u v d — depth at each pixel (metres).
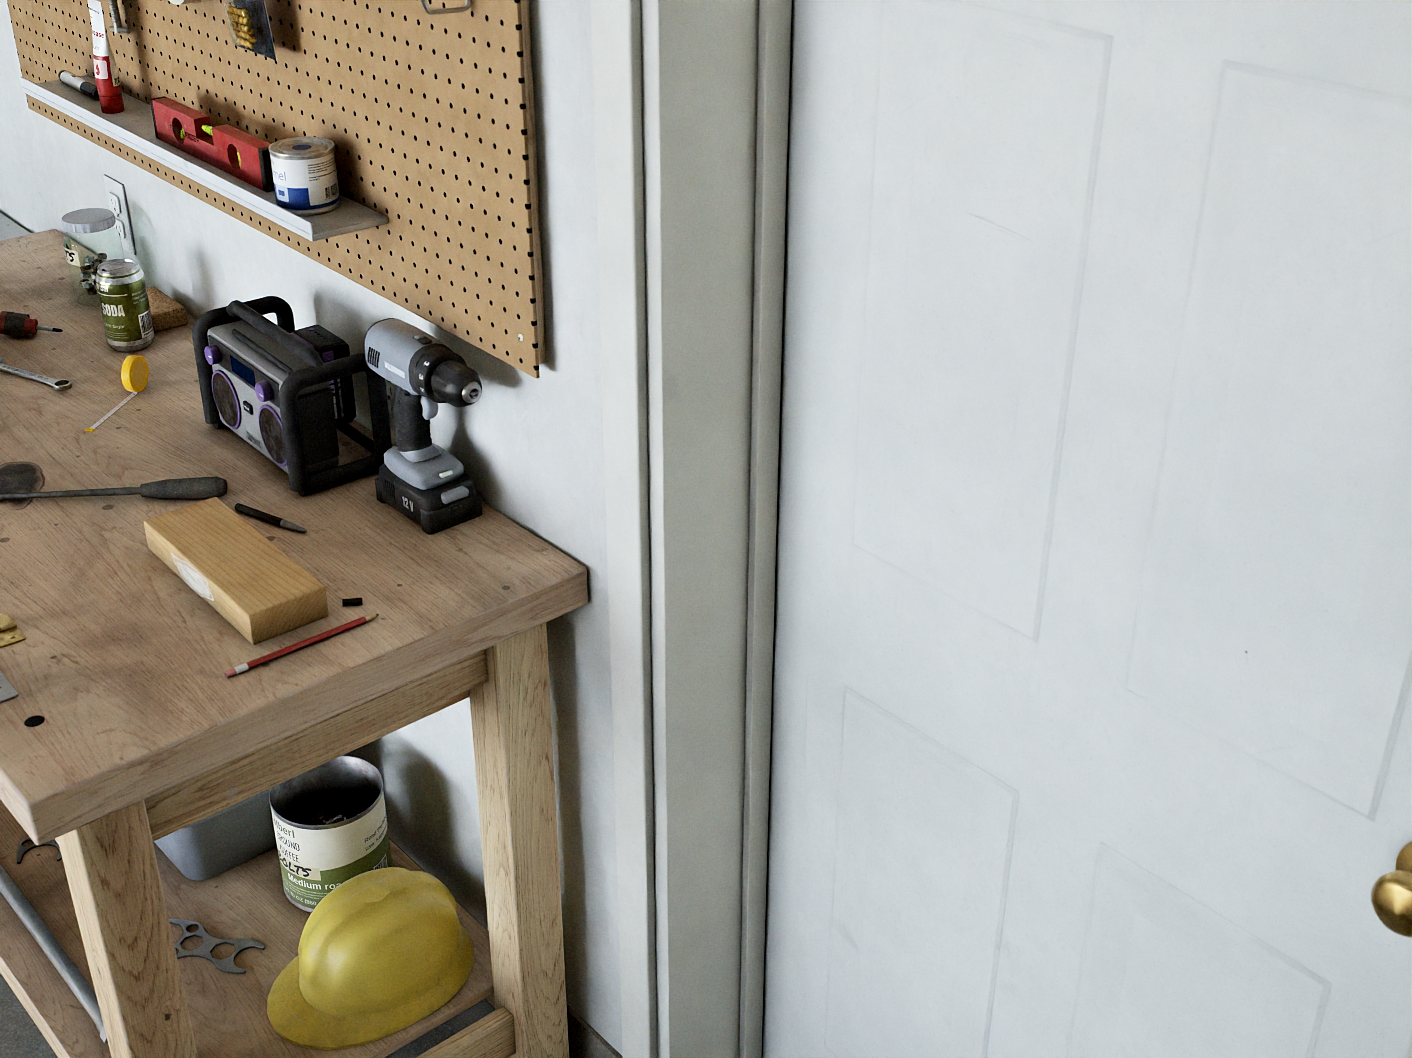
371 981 2.073
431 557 1.853
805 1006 2.091
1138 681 1.476
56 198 2.776
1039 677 1.574
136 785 1.541
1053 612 1.532
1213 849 1.477
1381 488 1.227
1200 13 1.217
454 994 2.150
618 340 1.626
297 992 2.128
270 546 1.798
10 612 1.749
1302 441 1.266
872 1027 1.985
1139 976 1.599
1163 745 1.482
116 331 2.330
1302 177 1.194
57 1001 2.140
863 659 1.771
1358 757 1.325
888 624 1.720
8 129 2.847
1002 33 1.357
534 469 1.863
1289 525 1.300
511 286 1.725
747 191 1.598
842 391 1.656
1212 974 1.524
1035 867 1.668
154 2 2.166
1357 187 1.164
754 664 1.872
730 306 1.643
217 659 1.673
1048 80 1.338
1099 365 1.396
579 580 1.835
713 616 1.810
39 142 2.750
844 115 1.528
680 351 1.620
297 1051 2.068
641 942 2.006
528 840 1.997
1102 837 1.580
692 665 1.817
